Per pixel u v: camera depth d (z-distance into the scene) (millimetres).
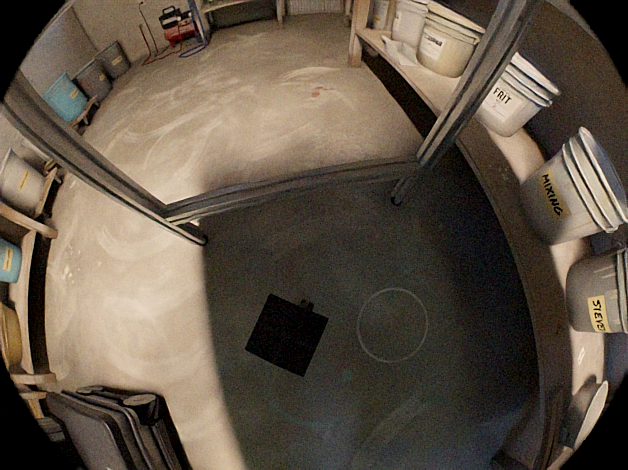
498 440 330
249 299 541
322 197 653
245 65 999
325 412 429
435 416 405
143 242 598
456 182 682
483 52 177
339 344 499
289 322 249
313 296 545
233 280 559
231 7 1262
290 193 435
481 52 179
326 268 573
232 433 394
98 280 539
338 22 1335
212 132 775
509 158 438
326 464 362
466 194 664
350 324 518
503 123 426
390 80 923
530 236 352
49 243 587
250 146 736
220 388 446
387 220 624
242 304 535
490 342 475
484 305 520
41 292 487
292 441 393
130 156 755
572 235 259
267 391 449
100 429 176
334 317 525
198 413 410
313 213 633
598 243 324
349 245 596
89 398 254
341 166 430
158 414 363
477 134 464
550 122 432
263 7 1356
